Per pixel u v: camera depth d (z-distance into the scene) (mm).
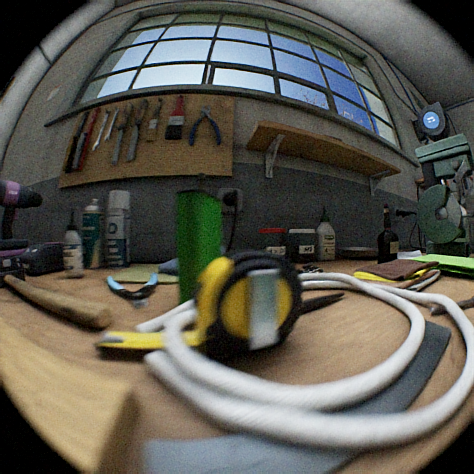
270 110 560
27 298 82
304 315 150
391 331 94
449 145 365
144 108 410
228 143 507
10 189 106
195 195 160
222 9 528
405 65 931
